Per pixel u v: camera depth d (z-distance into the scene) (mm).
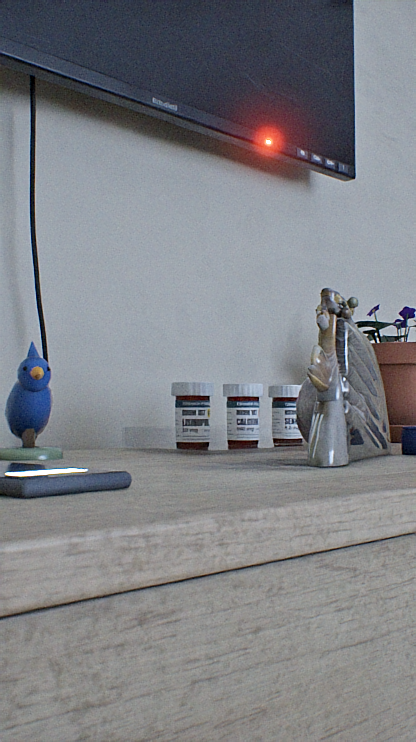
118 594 288
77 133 851
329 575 375
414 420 979
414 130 1342
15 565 242
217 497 359
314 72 1030
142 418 898
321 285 1142
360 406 607
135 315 897
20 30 721
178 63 859
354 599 388
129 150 901
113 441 868
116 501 344
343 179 1088
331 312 604
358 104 1228
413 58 1350
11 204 791
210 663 318
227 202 1011
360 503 370
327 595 373
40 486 359
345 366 590
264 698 339
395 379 976
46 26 741
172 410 930
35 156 813
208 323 978
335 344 593
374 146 1254
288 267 1091
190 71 872
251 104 941
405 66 1330
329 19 1059
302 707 357
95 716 278
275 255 1073
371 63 1258
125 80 806
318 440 551
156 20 839
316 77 1033
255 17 952
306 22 1023
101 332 862
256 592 339
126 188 895
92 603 279
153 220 922
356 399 600
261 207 1057
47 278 817
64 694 269
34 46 731
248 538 315
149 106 830
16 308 790
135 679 291
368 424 629
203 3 891
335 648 376
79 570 258
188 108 868
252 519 318
